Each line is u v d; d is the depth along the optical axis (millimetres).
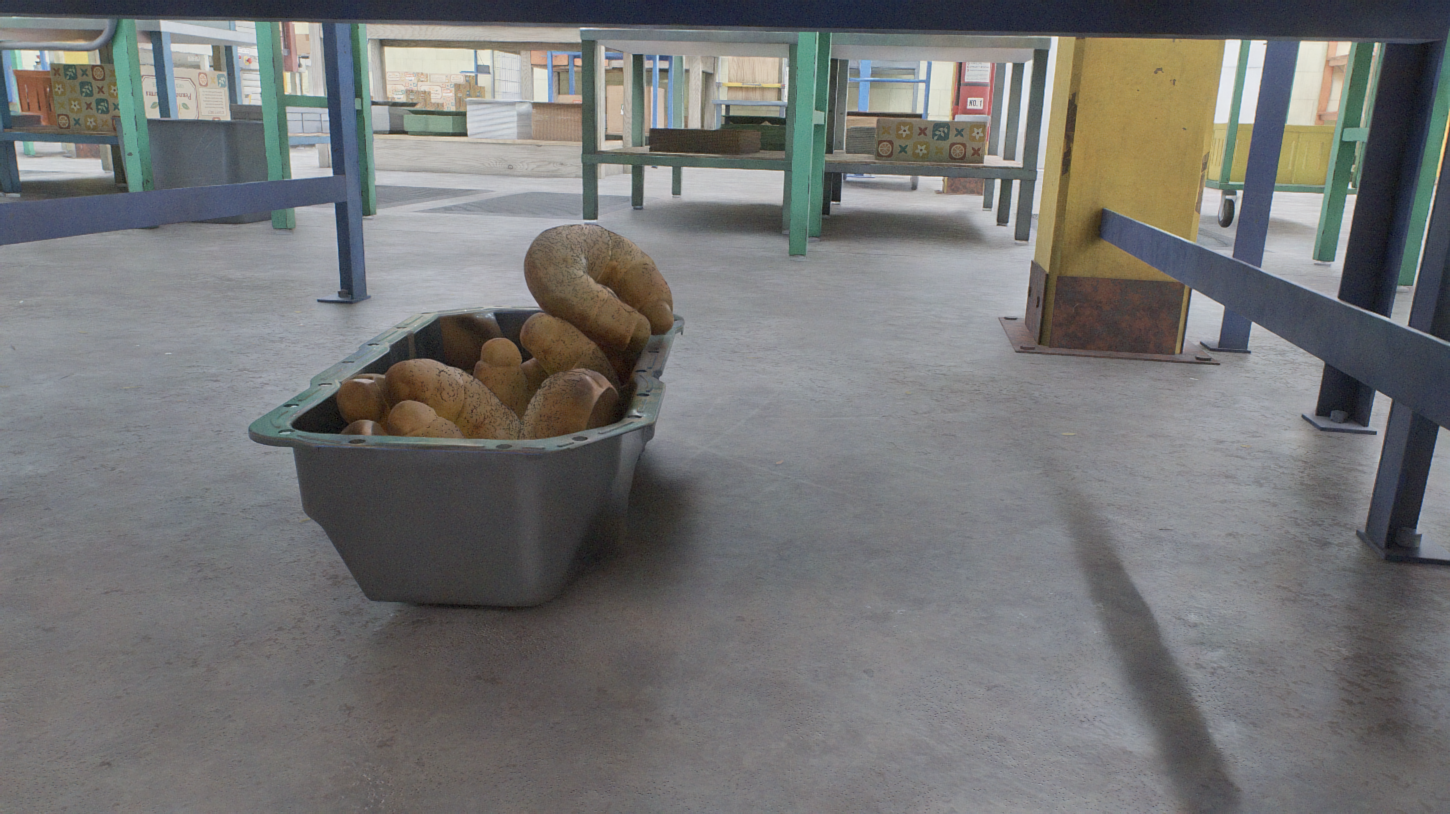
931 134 2847
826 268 2221
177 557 698
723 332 1507
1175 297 1414
